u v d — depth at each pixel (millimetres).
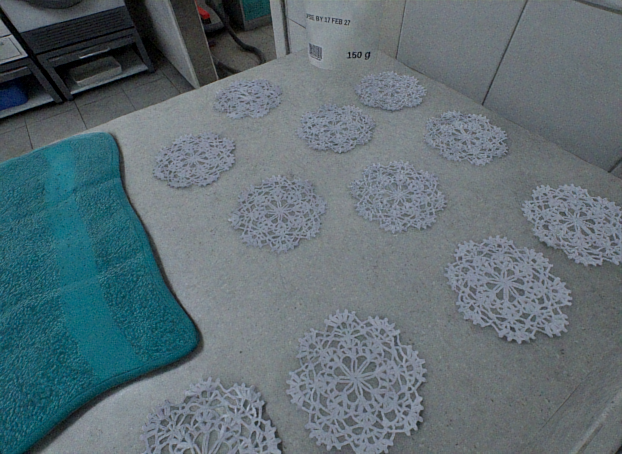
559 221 328
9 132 1943
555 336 260
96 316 280
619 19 341
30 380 248
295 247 321
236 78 520
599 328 263
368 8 447
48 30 1832
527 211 335
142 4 2201
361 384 243
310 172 384
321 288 293
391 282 294
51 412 237
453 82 540
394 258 309
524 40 424
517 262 302
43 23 1801
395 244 319
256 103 475
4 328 276
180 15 1697
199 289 298
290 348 263
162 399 244
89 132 448
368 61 508
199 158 404
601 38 361
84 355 257
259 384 247
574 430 185
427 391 240
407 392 239
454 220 333
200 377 252
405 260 307
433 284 292
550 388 238
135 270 302
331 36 485
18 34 1957
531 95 450
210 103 480
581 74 392
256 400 241
